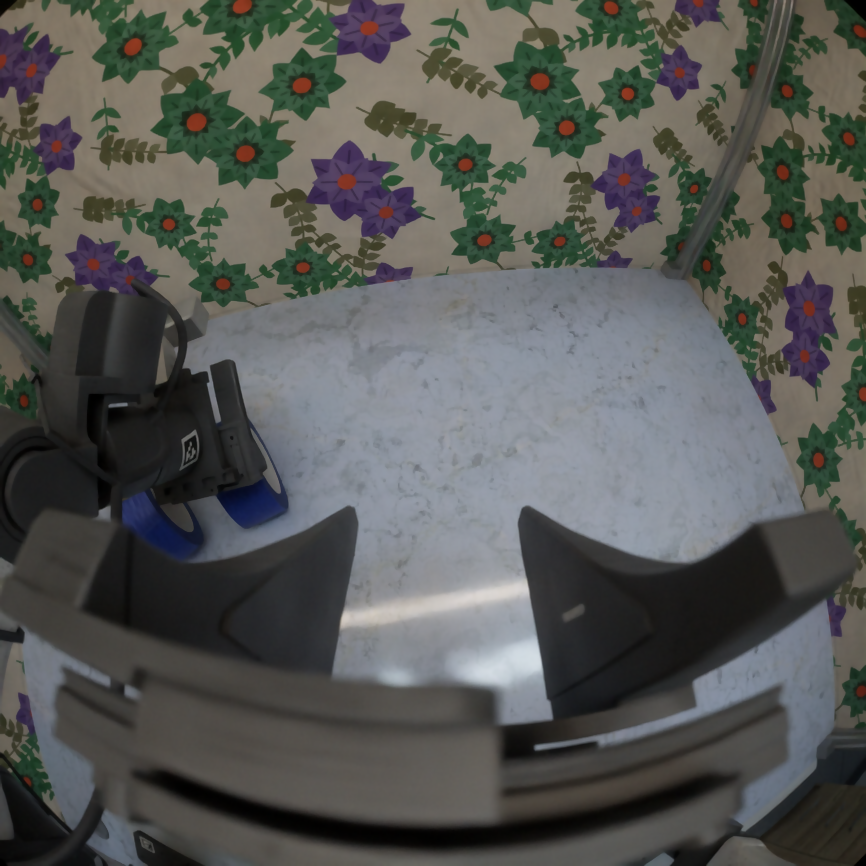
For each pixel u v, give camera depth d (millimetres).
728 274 522
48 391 135
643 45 250
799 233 331
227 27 192
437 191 468
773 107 250
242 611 59
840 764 563
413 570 410
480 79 320
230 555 412
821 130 190
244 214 431
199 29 180
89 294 132
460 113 363
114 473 151
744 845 98
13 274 320
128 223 369
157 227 397
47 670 301
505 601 394
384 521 435
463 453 472
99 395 151
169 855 183
